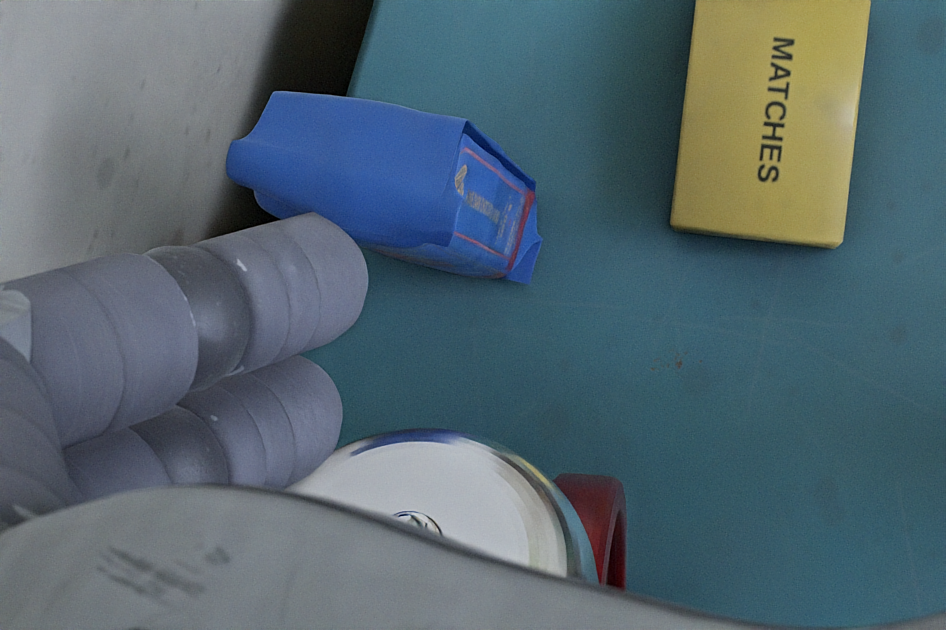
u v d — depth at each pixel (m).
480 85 0.416
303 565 0.105
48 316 0.169
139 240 0.392
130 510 0.112
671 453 0.409
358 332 0.418
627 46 0.412
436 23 0.417
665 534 0.409
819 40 0.391
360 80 0.419
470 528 0.278
